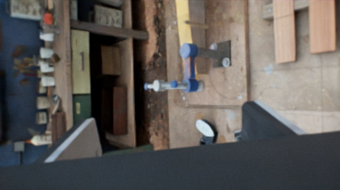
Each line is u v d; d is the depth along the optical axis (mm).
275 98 577
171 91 896
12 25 2330
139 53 2566
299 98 533
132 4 2689
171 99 897
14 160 2313
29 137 2399
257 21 610
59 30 1967
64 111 1918
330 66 484
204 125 734
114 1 2351
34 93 2437
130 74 2316
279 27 541
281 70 564
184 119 841
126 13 2353
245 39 623
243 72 626
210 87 718
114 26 2385
